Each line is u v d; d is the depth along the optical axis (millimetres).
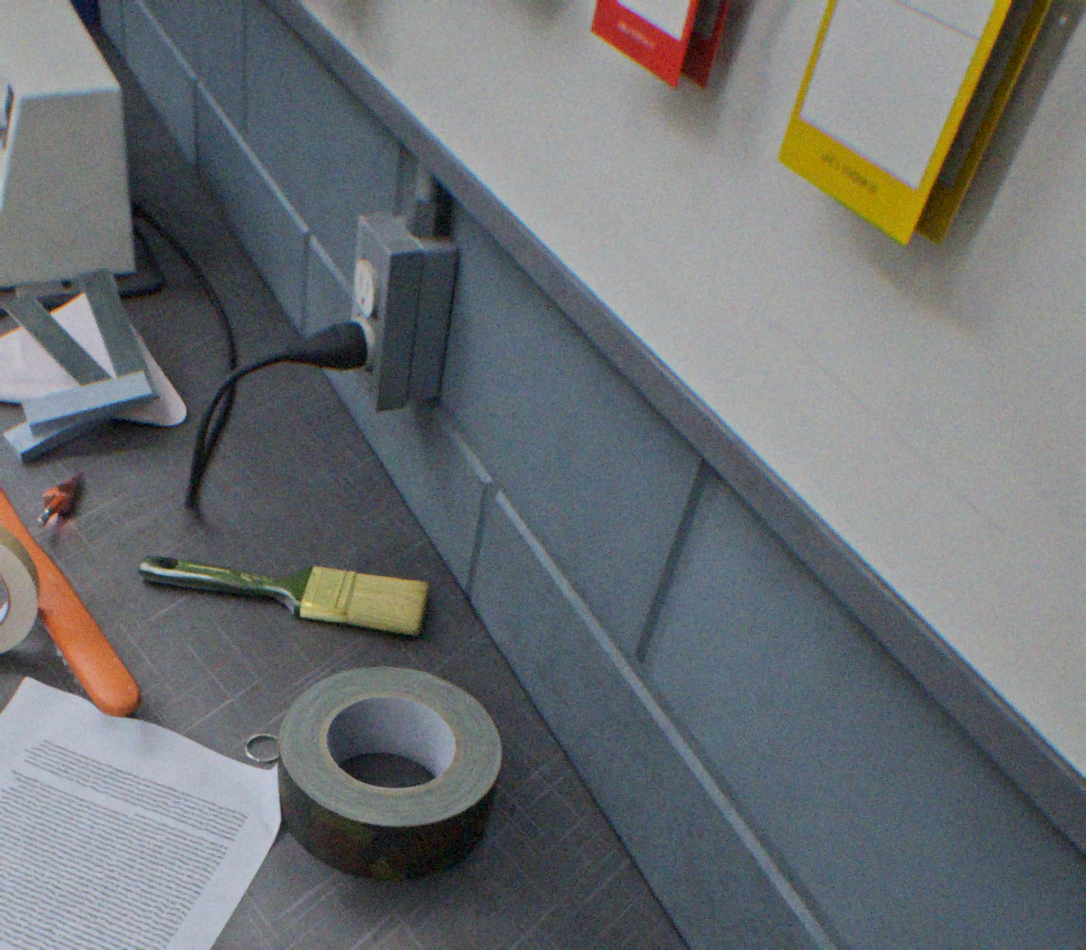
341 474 952
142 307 1135
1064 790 364
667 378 518
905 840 475
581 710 721
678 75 434
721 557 553
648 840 676
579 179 557
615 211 535
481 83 628
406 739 734
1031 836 414
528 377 697
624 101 511
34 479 945
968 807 439
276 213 1099
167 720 767
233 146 1190
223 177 1250
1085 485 340
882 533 419
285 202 1073
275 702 778
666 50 437
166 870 685
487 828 708
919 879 472
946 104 328
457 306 769
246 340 1094
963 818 443
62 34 1142
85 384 992
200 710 773
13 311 1043
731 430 487
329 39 812
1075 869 399
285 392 1034
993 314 357
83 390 964
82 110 1054
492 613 819
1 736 755
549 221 591
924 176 340
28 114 1045
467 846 687
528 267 614
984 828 434
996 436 365
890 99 345
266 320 1120
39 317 1037
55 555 880
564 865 690
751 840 582
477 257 727
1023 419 355
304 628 827
